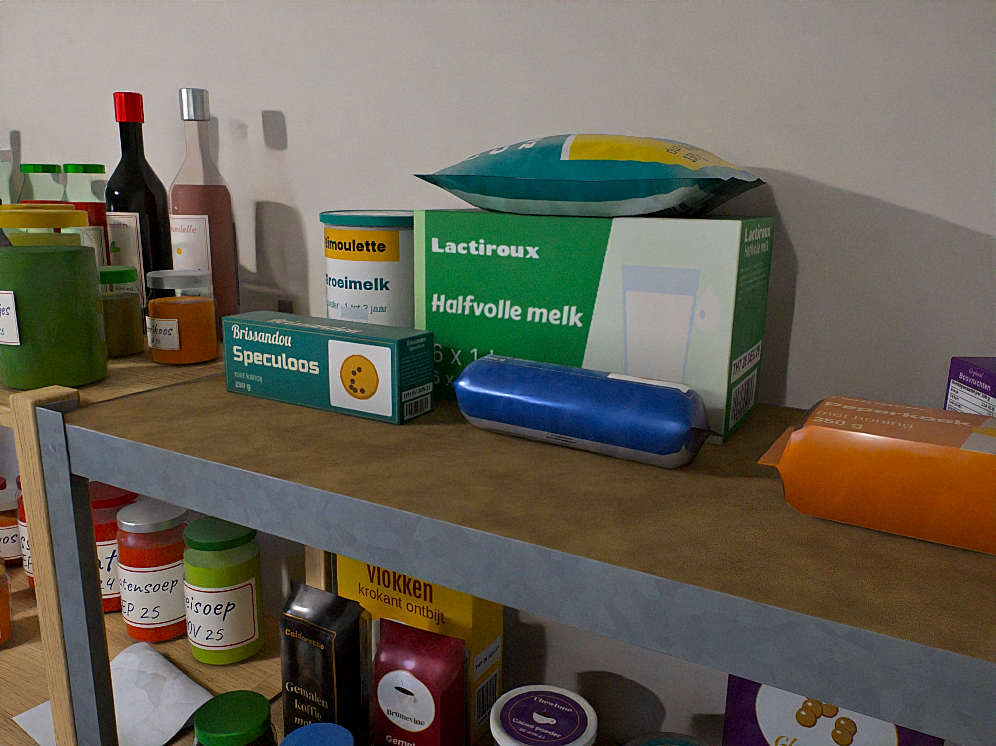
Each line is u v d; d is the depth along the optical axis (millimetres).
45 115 1216
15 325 720
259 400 727
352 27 907
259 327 715
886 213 676
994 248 642
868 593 394
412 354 658
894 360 695
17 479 1186
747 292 621
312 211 990
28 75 1217
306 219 997
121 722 919
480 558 461
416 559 486
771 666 385
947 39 630
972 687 342
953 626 365
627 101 767
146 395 738
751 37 701
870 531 466
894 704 360
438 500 502
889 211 674
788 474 477
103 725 756
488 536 455
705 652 401
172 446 597
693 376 616
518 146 657
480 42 831
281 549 1143
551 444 610
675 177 568
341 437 624
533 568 444
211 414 681
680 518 480
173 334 841
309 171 980
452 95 860
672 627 408
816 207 702
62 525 675
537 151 636
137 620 1067
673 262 606
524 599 451
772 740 710
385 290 773
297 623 837
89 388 760
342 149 948
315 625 826
